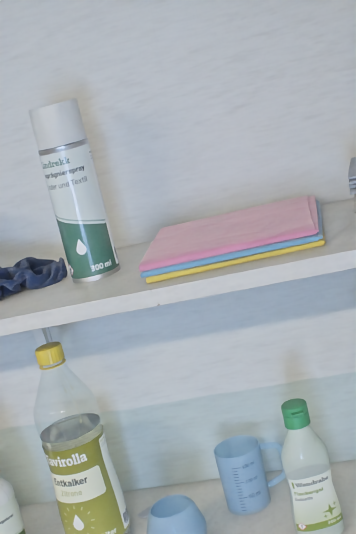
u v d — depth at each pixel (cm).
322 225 90.6
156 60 101.0
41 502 120.4
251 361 108.9
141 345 111.1
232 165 102.6
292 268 79.0
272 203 99.6
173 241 92.3
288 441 92.2
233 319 107.8
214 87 100.6
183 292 81.6
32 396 116.2
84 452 99.5
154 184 105.1
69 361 113.7
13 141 107.0
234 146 102.0
